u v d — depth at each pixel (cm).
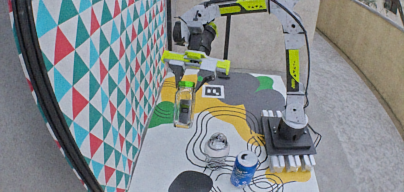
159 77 99.2
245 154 57.9
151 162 67.3
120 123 55.2
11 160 29.0
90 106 37.9
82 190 59.1
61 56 28.0
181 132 78.8
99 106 41.4
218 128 80.8
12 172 28.6
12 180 28.0
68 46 29.2
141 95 73.8
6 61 28.2
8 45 28.1
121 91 54.0
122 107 55.7
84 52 33.9
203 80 55.8
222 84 104.7
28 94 36.4
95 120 40.1
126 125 59.2
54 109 24.1
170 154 70.4
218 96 96.9
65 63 29.3
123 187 55.2
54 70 26.8
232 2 53.1
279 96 97.8
